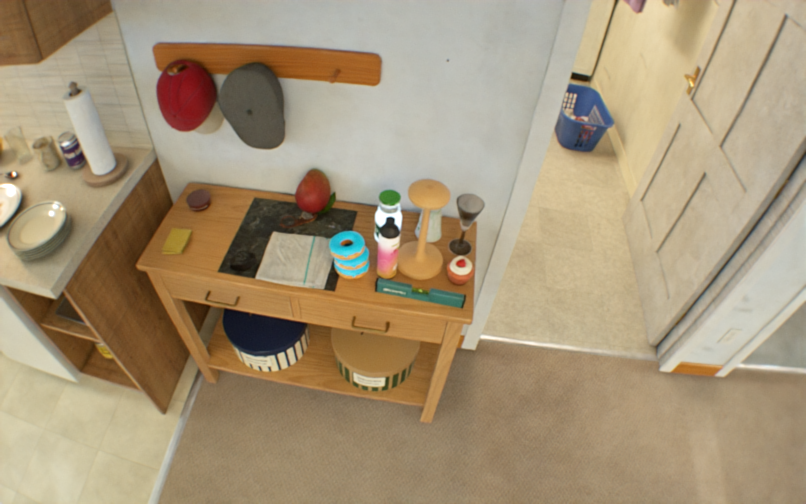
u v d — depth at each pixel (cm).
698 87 191.1
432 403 167.5
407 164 137.5
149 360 159.1
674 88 234.8
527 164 129.4
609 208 277.5
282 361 172.6
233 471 162.3
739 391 194.7
